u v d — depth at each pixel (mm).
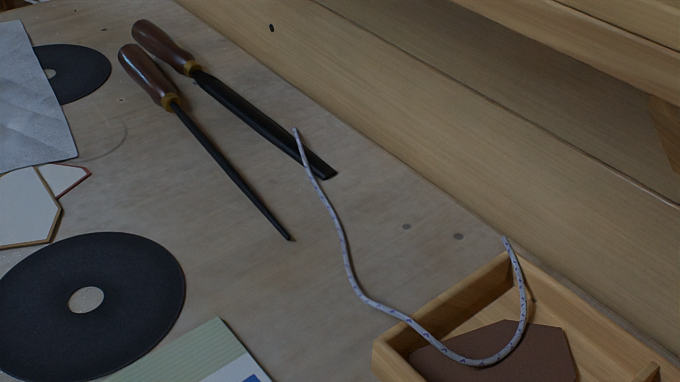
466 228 473
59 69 631
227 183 507
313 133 561
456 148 483
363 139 556
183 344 384
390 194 501
